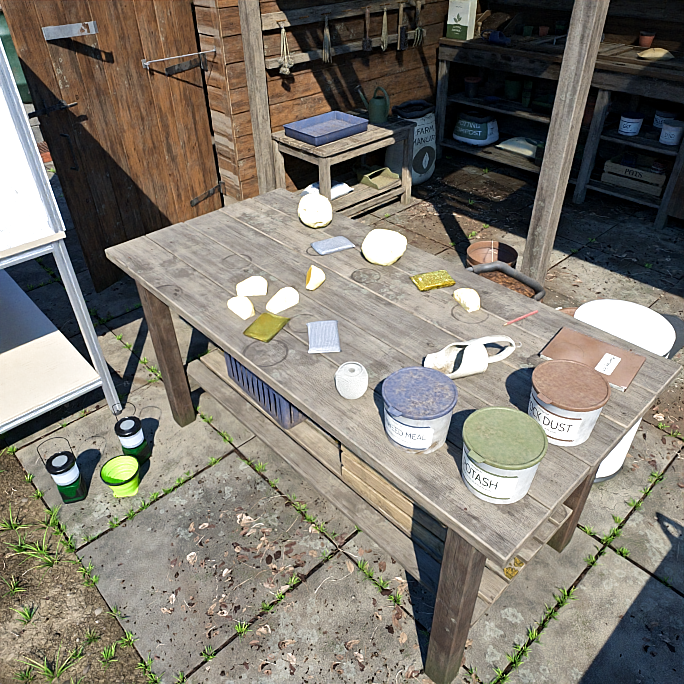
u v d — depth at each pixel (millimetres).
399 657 1605
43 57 2491
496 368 1393
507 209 3947
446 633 1369
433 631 1417
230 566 1837
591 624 1670
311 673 1576
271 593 1762
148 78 3036
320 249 1862
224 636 1660
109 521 1981
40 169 1765
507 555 993
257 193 3760
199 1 3121
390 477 1157
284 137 3518
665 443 2216
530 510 1065
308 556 1860
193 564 1844
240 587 1776
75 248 3600
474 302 1568
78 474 2013
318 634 1660
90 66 2708
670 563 1818
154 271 1798
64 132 2677
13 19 2335
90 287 3222
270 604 1739
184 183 3499
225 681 1563
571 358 1399
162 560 1858
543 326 1528
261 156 3542
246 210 2151
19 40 2379
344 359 1431
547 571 1805
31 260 3485
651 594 1740
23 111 1665
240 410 2065
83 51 2655
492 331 1514
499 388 1336
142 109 3055
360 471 1694
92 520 1986
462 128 4540
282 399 1892
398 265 1801
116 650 1640
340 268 1793
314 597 1749
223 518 1982
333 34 3624
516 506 1073
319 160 3337
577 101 1996
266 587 1778
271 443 1934
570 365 1213
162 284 1734
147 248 1921
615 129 3809
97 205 2958
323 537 1916
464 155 4794
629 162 3806
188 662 1604
